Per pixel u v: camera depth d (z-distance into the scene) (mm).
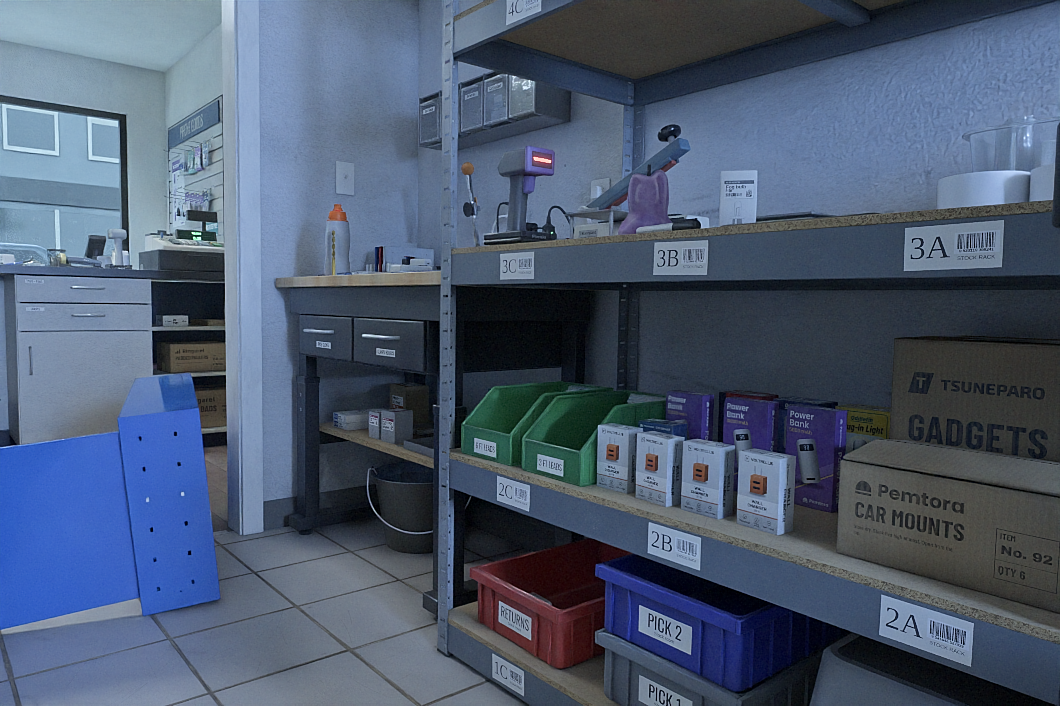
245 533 2480
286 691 1499
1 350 3706
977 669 825
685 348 1877
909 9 1427
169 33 4665
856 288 1511
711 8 1466
